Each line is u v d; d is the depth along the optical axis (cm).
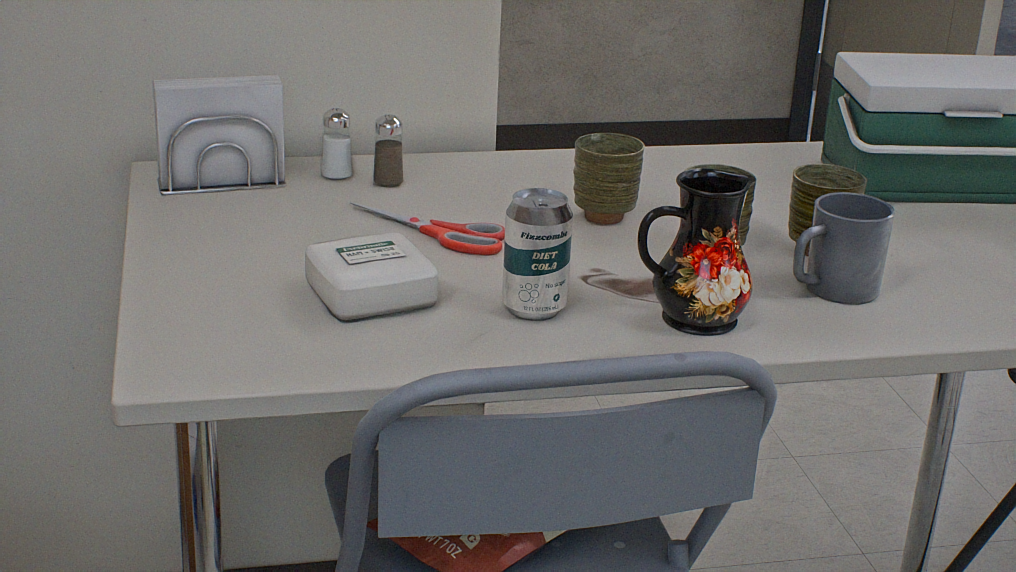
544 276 140.6
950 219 173.5
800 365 138.1
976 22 319.8
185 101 167.0
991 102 173.3
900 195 177.6
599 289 150.9
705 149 193.3
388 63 183.2
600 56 398.7
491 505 129.1
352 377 131.2
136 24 174.7
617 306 147.3
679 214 138.5
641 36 398.7
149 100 178.9
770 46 407.9
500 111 399.4
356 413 203.3
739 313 141.8
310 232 161.6
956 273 158.7
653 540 159.1
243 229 161.6
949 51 332.9
